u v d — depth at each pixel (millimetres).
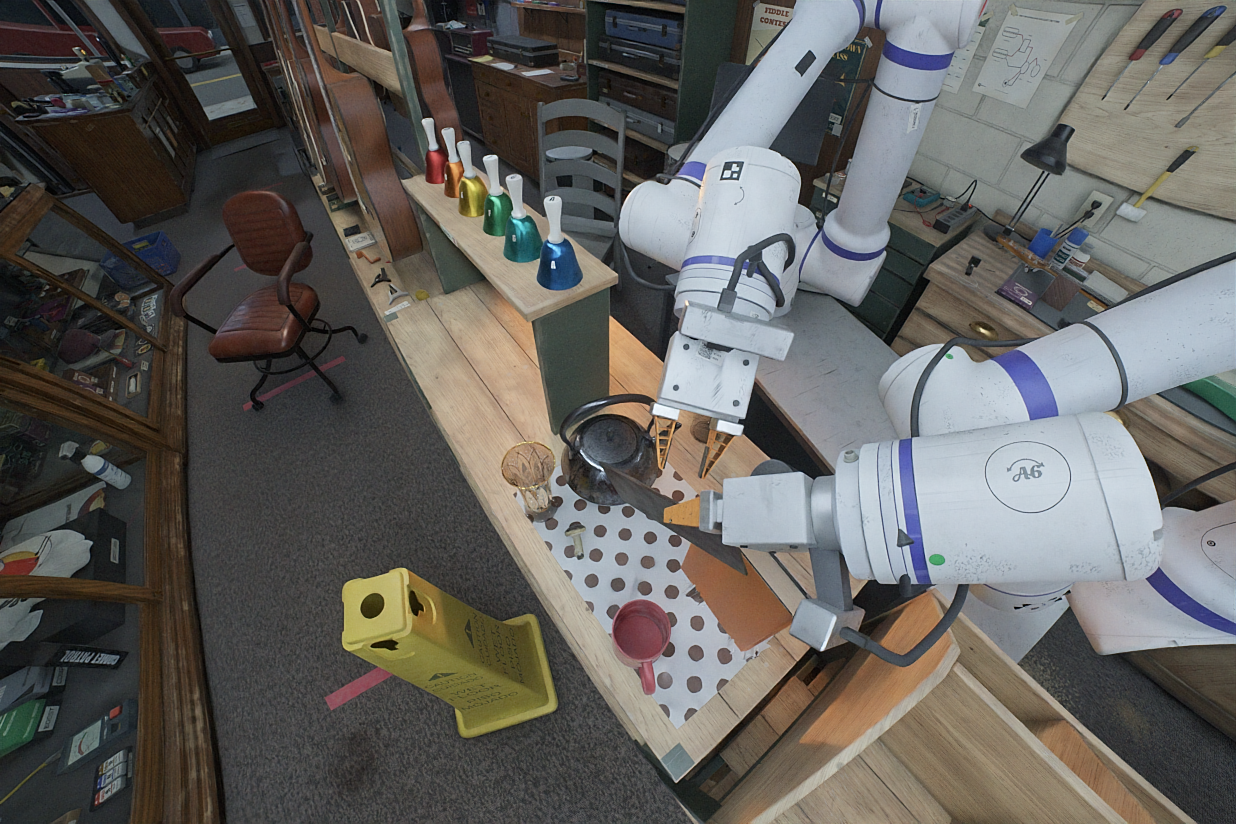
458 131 999
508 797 1060
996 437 230
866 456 277
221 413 1903
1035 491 199
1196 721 1141
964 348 1303
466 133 4458
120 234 3167
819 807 539
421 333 1068
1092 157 1167
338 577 1444
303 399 1977
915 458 252
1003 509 207
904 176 787
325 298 2500
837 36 571
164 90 3991
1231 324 261
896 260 1536
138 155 2917
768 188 376
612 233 2160
